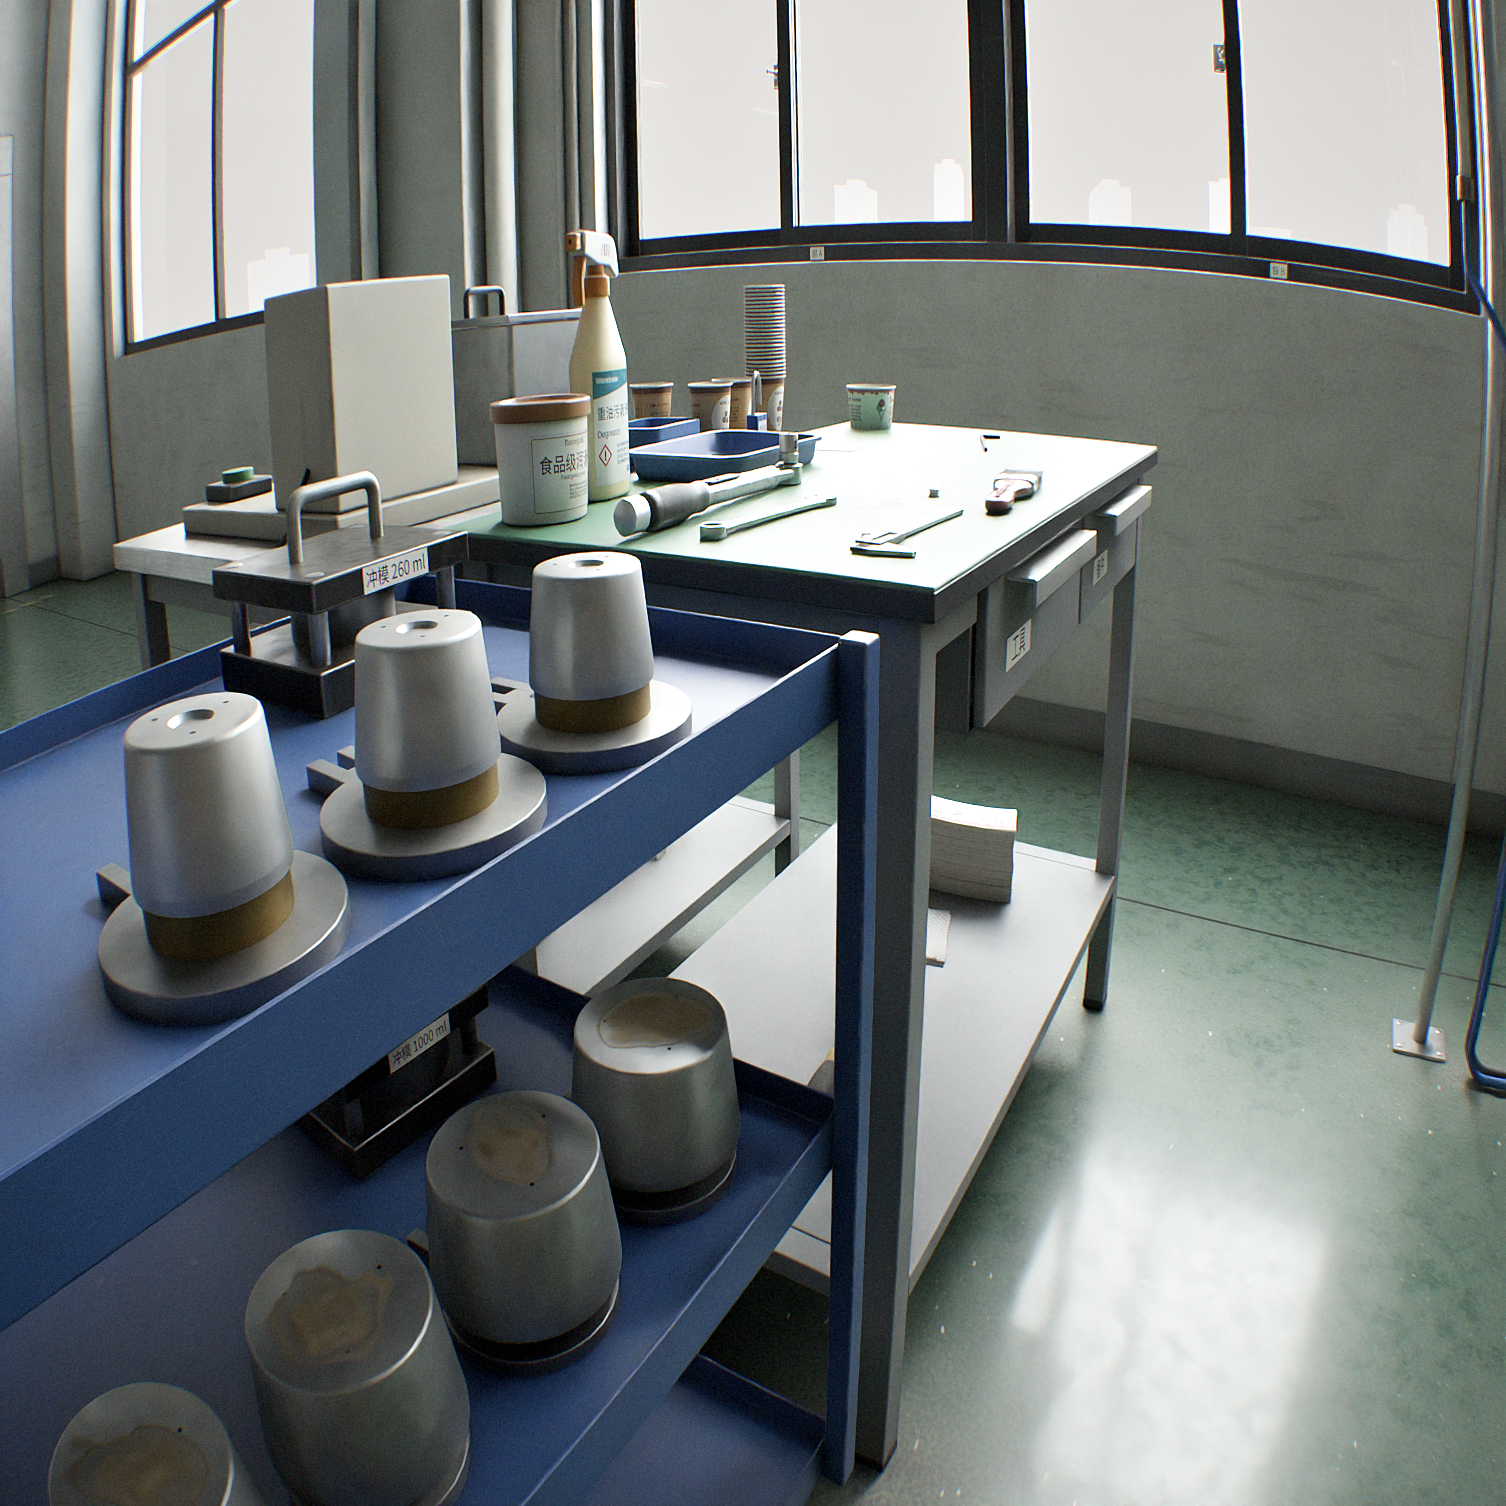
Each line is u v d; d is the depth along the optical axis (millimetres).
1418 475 2351
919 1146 1283
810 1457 985
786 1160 872
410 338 1287
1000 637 1090
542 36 3561
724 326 3426
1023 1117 1688
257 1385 540
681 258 3537
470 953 486
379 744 552
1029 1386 1222
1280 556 2623
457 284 3627
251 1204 806
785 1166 866
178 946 440
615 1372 683
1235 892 2284
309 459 1240
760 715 695
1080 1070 1783
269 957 446
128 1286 703
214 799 433
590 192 3597
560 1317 669
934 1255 1440
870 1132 1033
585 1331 699
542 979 1073
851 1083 856
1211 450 2672
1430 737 2464
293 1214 802
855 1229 891
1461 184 1360
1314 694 2642
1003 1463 1126
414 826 561
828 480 1363
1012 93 2862
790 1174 820
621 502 1046
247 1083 380
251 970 436
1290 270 2492
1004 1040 1463
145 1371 633
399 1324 567
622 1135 791
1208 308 2589
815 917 1788
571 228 3676
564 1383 673
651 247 3664
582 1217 678
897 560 945
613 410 1256
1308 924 2132
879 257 3154
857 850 806
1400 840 2437
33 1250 293
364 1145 841
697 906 1908
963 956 1662
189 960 441
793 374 3328
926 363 3079
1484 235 2087
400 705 546
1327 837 2487
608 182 3630
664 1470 975
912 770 924
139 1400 485
